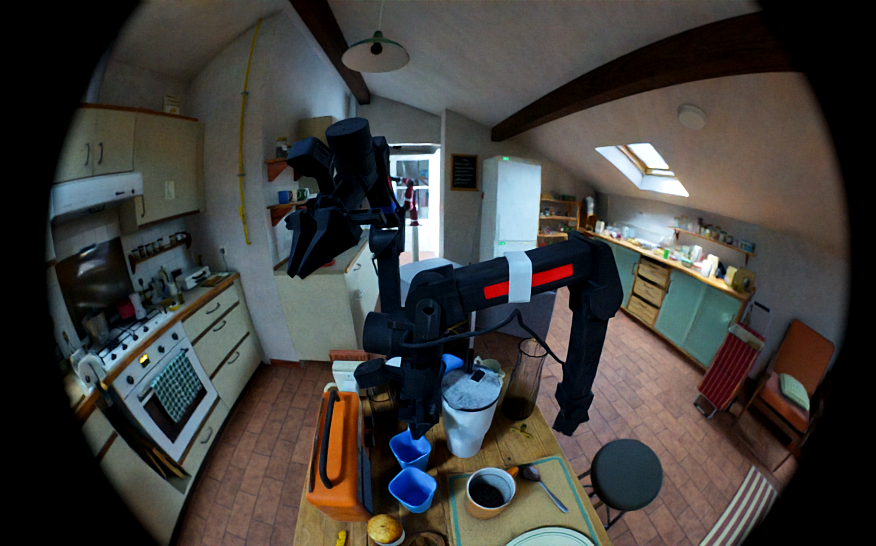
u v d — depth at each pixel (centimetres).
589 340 32.6
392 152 636.6
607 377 161.7
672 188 190.0
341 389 51.1
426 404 31.8
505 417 49.1
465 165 324.7
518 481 32.3
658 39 49.7
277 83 113.2
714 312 127.8
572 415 37.1
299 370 167.0
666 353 172.5
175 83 62.9
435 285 28.2
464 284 28.7
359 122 27.4
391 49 91.1
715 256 153.8
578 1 56.6
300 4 74.3
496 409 51.7
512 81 166.4
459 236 357.6
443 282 28.1
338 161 28.6
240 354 127.9
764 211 75.7
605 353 192.1
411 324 30.8
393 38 144.7
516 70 146.9
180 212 89.6
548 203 361.6
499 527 23.4
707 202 146.6
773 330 71.3
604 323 31.8
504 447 40.9
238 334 130.0
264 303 148.2
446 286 28.3
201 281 112.3
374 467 35.2
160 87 50.1
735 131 56.3
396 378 32.7
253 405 119.2
